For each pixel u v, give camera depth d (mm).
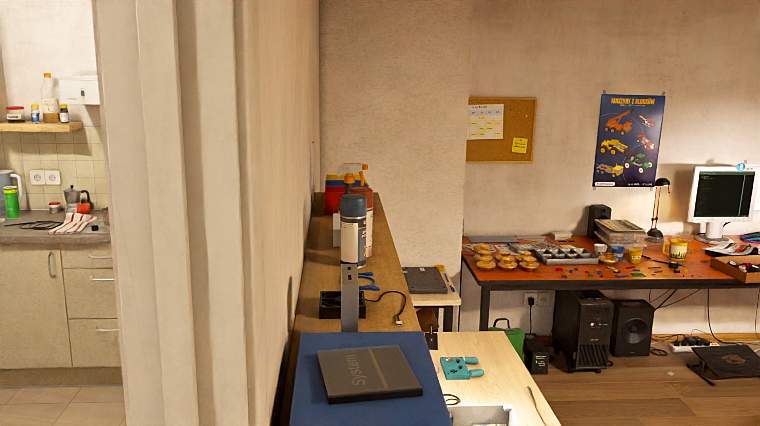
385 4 3220
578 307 3768
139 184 549
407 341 1036
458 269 3572
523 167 4081
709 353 3981
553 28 3894
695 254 3809
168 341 571
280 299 972
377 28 3244
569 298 3913
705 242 4045
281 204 990
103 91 530
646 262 3641
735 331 4456
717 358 3940
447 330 3088
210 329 584
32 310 3484
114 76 528
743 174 3986
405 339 1043
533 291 4282
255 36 556
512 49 3906
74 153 3859
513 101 3969
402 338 1046
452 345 2549
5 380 3634
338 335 1053
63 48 3727
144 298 573
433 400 859
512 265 3438
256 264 586
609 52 3951
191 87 534
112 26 519
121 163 544
